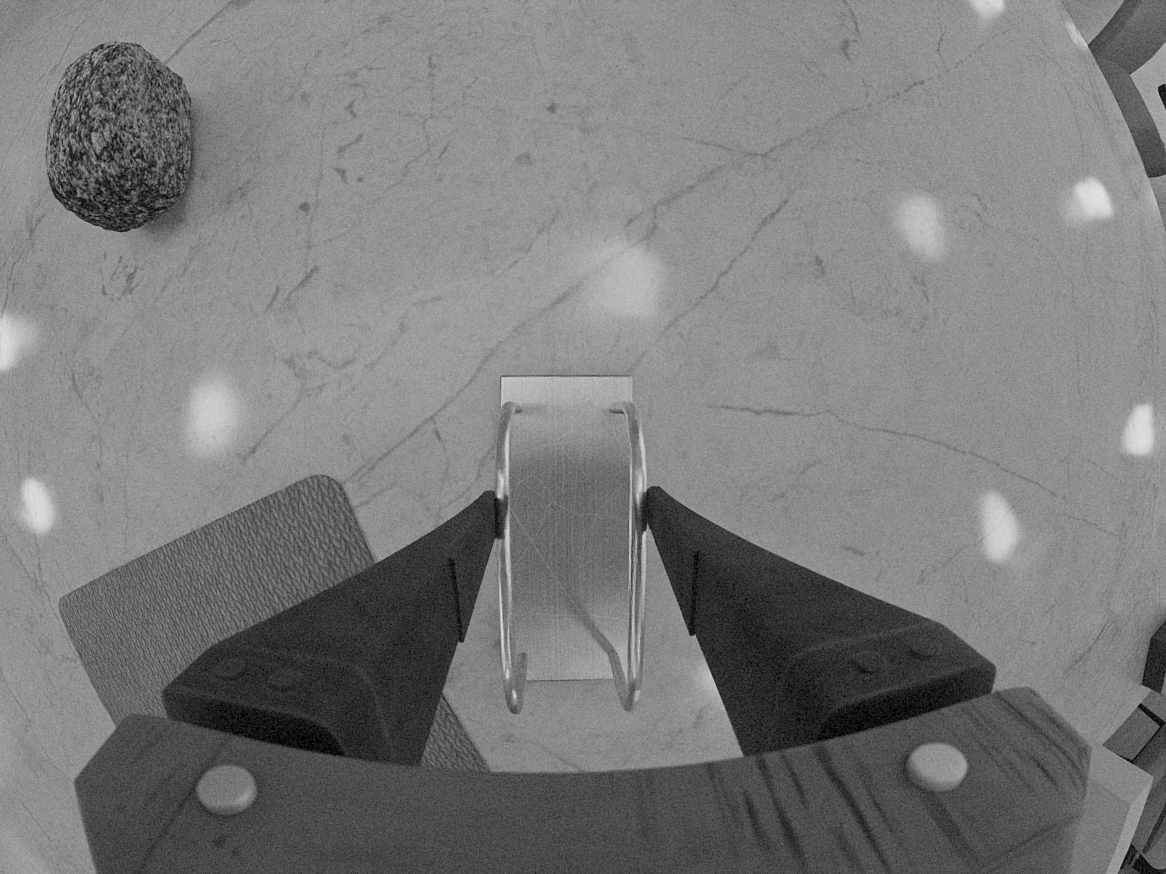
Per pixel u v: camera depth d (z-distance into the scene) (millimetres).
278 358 230
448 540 113
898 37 250
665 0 238
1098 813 126
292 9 220
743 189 245
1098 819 125
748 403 248
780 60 244
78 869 215
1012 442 263
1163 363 281
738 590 83
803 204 247
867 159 250
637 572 168
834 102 247
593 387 238
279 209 227
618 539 241
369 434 235
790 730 54
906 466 256
